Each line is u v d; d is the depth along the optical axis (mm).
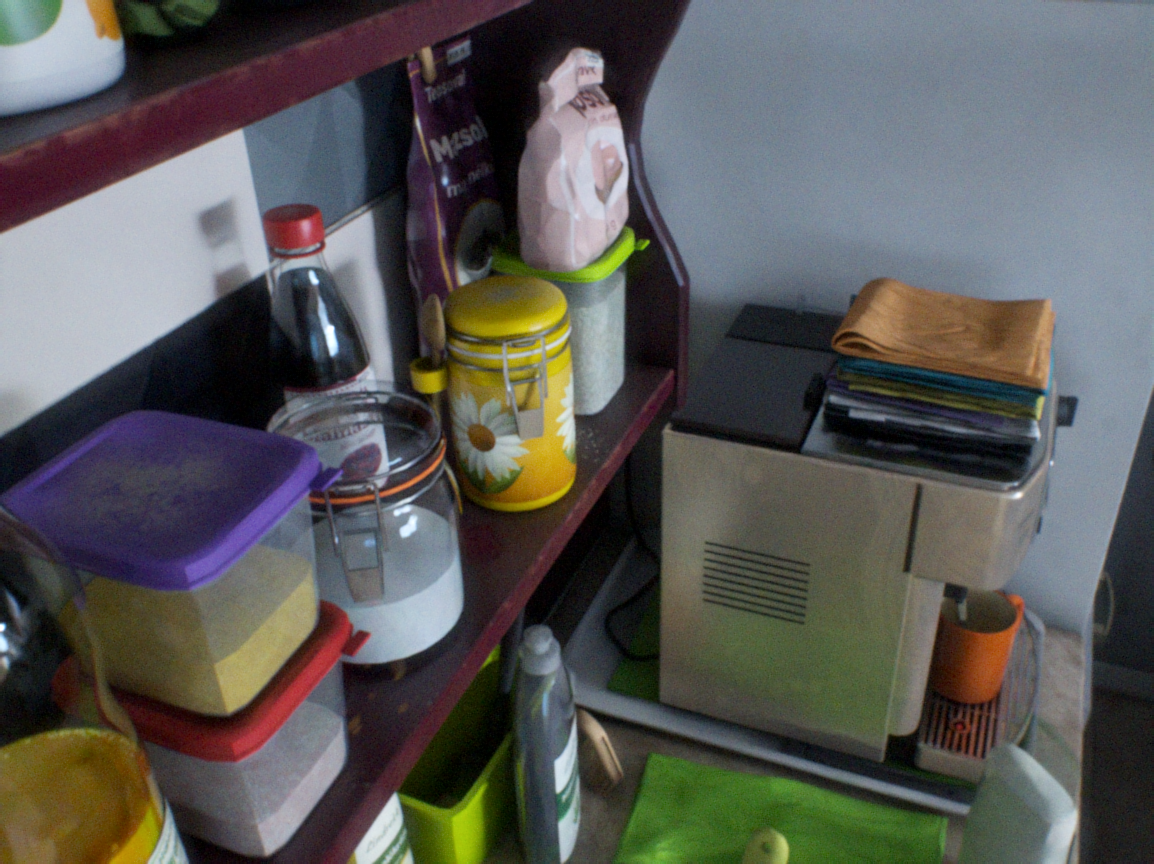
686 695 1134
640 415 839
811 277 1167
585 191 736
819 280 1165
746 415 1062
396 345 870
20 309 532
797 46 1053
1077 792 1062
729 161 1138
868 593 977
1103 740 2293
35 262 536
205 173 635
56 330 555
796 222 1142
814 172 1108
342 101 754
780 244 1162
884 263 1127
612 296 814
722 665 1092
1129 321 1060
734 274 1200
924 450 921
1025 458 906
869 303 986
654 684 1192
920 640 986
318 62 393
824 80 1059
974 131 1029
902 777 1070
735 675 1092
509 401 674
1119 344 1075
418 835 967
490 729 1063
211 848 511
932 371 914
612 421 831
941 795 1051
